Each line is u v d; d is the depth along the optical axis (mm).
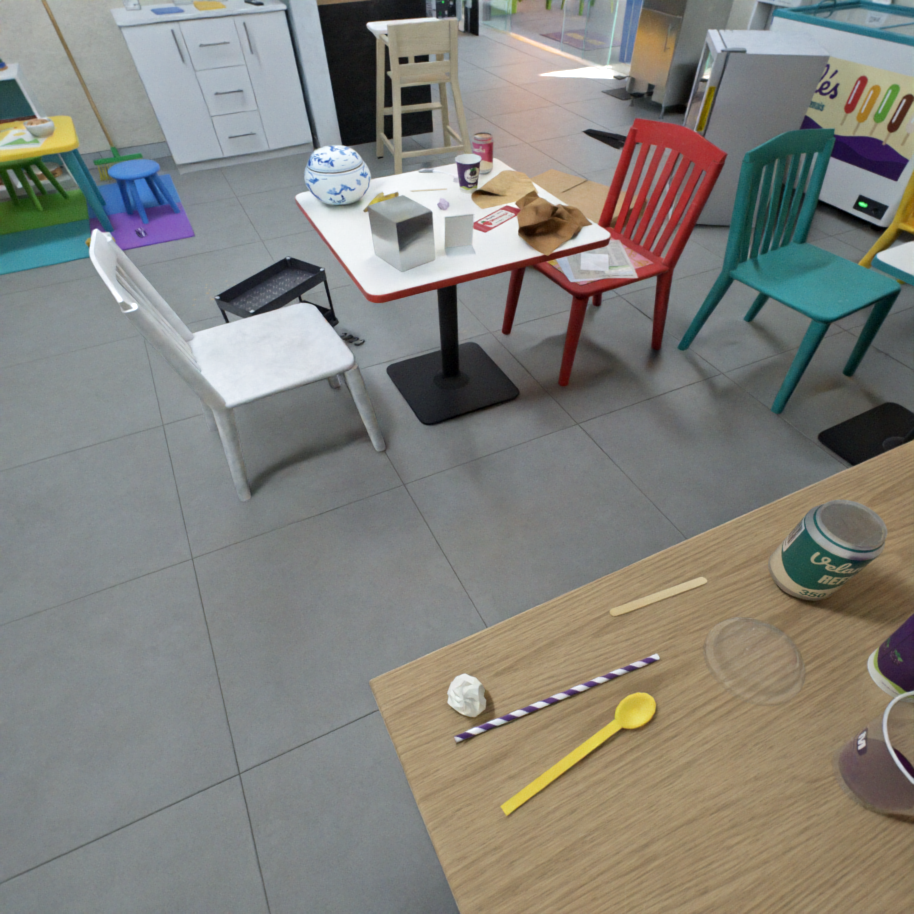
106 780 1295
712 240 3002
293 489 1875
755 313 2440
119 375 2300
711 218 3064
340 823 1231
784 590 590
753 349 2353
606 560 1671
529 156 3853
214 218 3273
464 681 517
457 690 509
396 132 3351
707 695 529
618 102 4630
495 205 1713
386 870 1174
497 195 1763
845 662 549
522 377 2252
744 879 436
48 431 2082
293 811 1248
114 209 3355
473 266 1469
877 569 618
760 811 466
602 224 2233
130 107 3674
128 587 1635
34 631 1547
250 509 1821
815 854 446
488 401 2129
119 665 1478
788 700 525
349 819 1236
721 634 570
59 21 3255
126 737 1358
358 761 1314
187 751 1334
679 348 2358
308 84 3614
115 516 1810
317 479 1903
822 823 460
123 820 1242
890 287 1912
